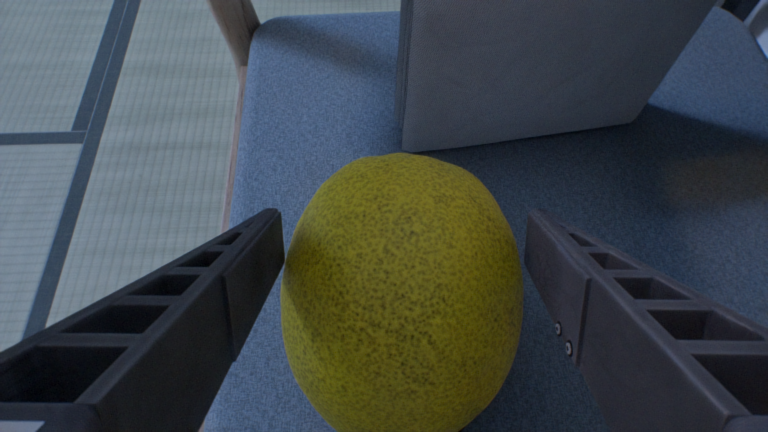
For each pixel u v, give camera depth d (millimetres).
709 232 308
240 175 326
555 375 263
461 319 127
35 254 763
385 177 140
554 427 251
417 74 271
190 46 993
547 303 126
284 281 148
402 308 125
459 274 128
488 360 133
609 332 90
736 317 81
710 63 382
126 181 832
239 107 404
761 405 74
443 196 137
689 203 318
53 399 78
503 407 255
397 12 409
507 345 138
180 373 84
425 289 125
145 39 1001
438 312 125
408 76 274
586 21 257
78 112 903
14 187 822
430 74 271
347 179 145
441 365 125
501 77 282
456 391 129
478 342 130
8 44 986
